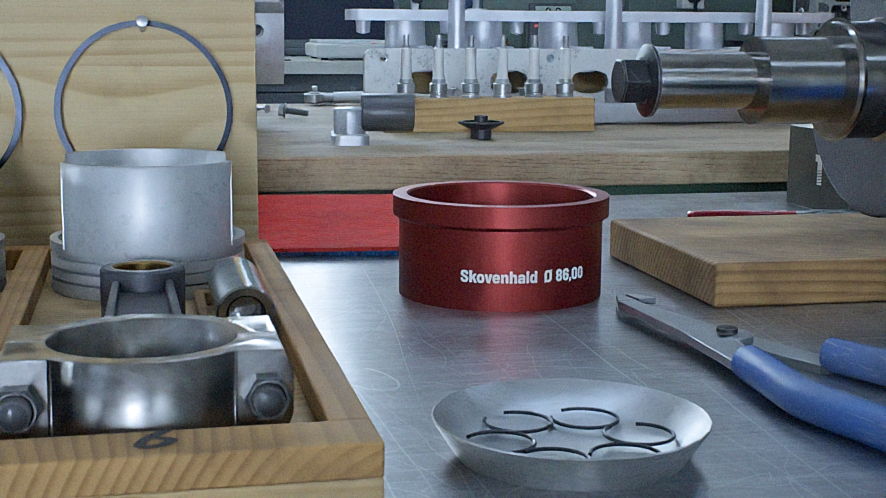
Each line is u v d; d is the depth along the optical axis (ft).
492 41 5.144
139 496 1.121
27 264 1.983
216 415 1.242
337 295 2.184
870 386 1.662
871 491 1.288
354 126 3.796
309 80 9.593
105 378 1.200
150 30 2.282
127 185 1.849
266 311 1.644
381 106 3.787
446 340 1.881
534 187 2.343
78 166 1.863
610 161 3.626
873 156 2.384
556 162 3.593
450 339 1.887
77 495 1.109
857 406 1.425
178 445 1.145
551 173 3.595
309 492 1.152
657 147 3.767
